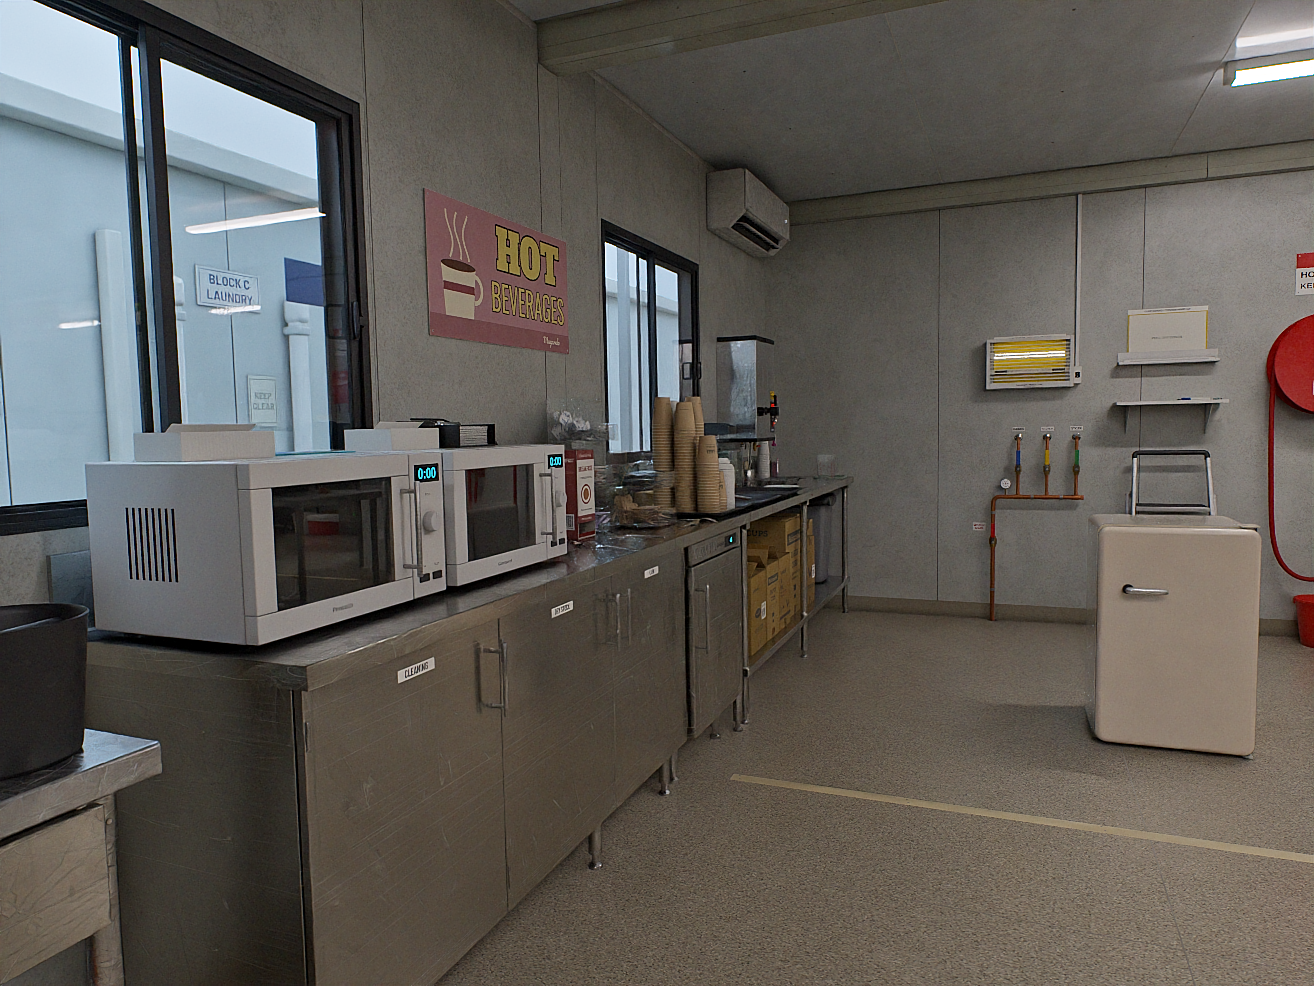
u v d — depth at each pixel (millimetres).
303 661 1409
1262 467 5002
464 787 1825
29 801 914
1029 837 2685
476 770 1865
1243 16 3244
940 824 2783
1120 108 4186
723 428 4649
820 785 3101
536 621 2089
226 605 1476
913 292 5660
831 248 5839
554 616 2169
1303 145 4746
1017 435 5482
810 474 6009
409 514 1809
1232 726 3242
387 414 2463
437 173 2660
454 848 1795
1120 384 5246
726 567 3358
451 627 1727
